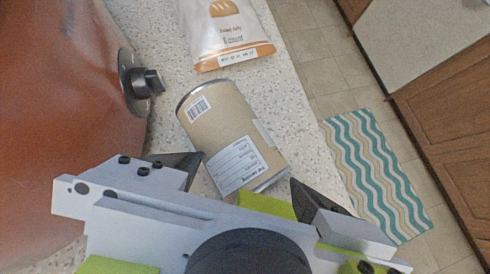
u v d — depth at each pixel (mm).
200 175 224
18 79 82
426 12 1002
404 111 1238
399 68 1205
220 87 182
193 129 178
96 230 76
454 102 981
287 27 1542
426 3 993
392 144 1308
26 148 90
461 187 1041
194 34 243
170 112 244
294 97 273
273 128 254
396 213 1154
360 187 1180
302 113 266
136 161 109
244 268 61
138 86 182
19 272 177
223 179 165
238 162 161
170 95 252
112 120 149
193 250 80
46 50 94
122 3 291
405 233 1122
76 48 114
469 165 985
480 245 1019
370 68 1500
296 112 266
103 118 138
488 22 806
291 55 1455
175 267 82
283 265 64
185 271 75
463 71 924
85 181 82
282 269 63
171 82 258
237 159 161
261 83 274
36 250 131
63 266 182
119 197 84
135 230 76
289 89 277
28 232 112
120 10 287
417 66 1104
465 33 881
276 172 163
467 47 905
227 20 244
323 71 1441
